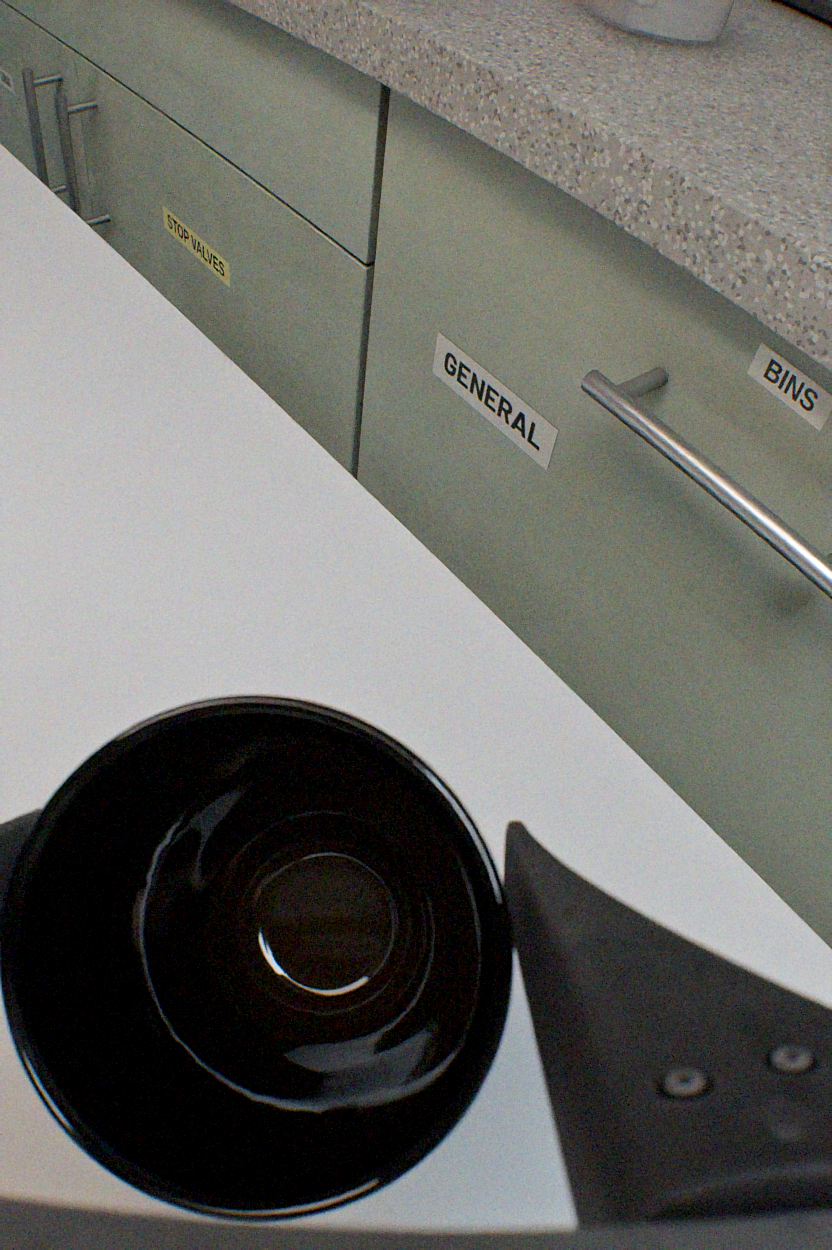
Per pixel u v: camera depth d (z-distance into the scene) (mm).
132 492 445
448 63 420
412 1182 276
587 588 571
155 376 501
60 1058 143
